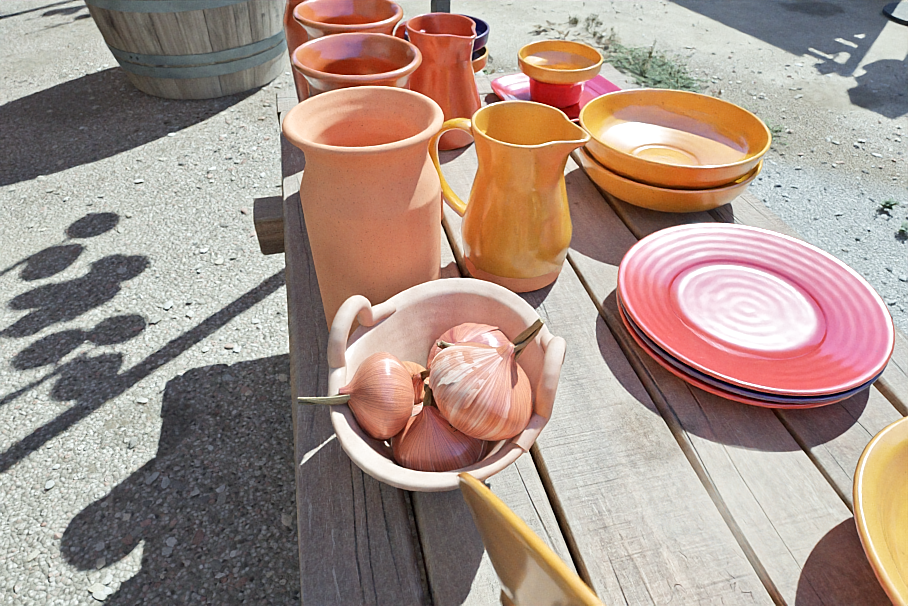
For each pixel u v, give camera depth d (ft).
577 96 3.552
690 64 8.364
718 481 1.758
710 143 2.932
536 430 1.432
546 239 2.205
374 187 1.681
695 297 2.221
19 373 4.070
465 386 1.377
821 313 2.160
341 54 2.231
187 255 5.052
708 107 2.996
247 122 6.917
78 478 3.477
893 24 9.794
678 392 2.007
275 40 7.435
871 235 5.356
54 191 5.795
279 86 7.649
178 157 6.305
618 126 3.034
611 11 10.130
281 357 4.200
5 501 3.362
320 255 1.866
